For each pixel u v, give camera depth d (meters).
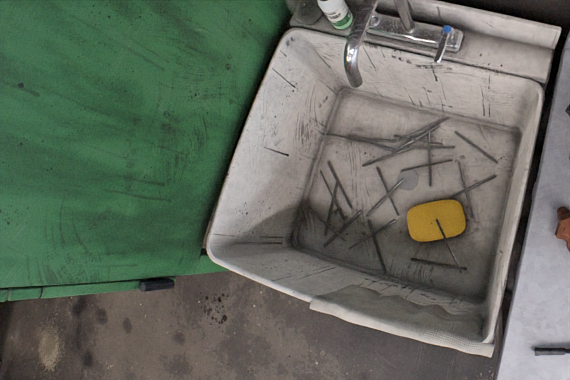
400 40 0.742
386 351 1.235
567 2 0.671
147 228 0.443
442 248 0.893
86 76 0.326
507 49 0.756
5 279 0.222
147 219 0.443
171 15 0.449
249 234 0.678
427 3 0.694
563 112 0.705
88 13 0.316
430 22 0.762
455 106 0.947
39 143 0.270
